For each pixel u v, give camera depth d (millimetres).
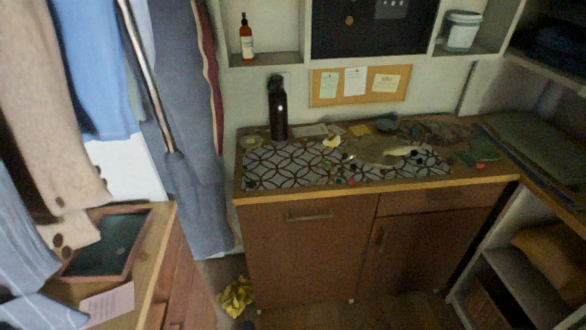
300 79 1156
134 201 870
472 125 1246
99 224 803
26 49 203
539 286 1091
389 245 1201
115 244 749
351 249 1189
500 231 1155
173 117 763
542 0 1040
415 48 977
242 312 1509
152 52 491
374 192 962
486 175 982
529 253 1027
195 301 1042
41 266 241
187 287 965
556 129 1210
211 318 1256
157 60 667
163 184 902
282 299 1386
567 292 924
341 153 1086
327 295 1411
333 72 1143
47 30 211
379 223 1102
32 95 220
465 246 1272
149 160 787
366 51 965
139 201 872
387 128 1227
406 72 1178
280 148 1126
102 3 318
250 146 1125
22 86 214
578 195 900
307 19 879
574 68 835
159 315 728
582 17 803
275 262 1186
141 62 299
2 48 198
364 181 967
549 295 1063
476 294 1309
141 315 613
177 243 902
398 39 948
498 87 1245
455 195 1052
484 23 1071
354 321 1465
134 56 295
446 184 977
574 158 1034
